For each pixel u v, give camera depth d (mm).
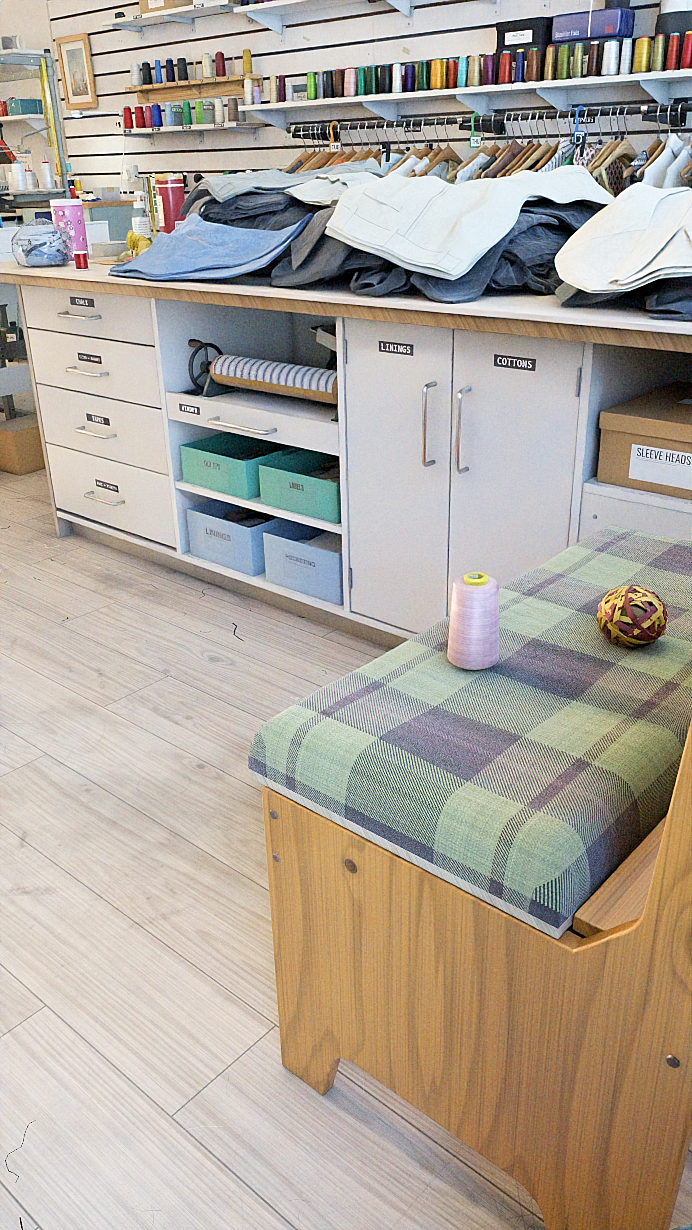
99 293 2536
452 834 899
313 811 1029
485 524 1960
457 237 1749
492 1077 974
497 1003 930
